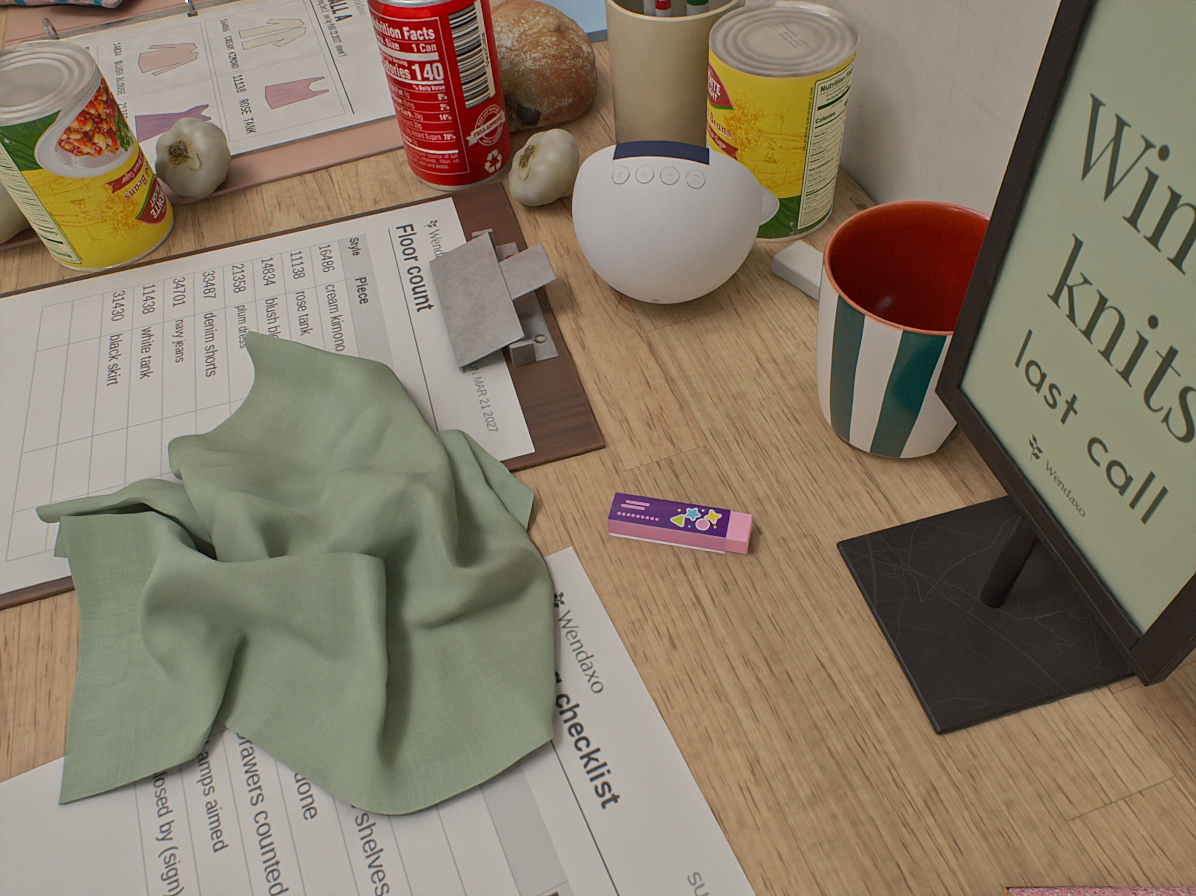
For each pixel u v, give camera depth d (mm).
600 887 316
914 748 339
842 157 576
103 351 500
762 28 483
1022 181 283
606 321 495
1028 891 298
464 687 362
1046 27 386
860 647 366
